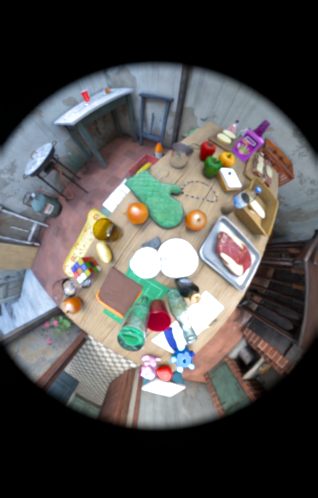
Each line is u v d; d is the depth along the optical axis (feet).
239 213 1.095
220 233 1.058
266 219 1.071
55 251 3.565
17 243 2.600
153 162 2.162
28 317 3.267
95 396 2.867
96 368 3.164
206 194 1.191
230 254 1.020
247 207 1.168
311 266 0.722
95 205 3.694
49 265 3.521
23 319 3.231
